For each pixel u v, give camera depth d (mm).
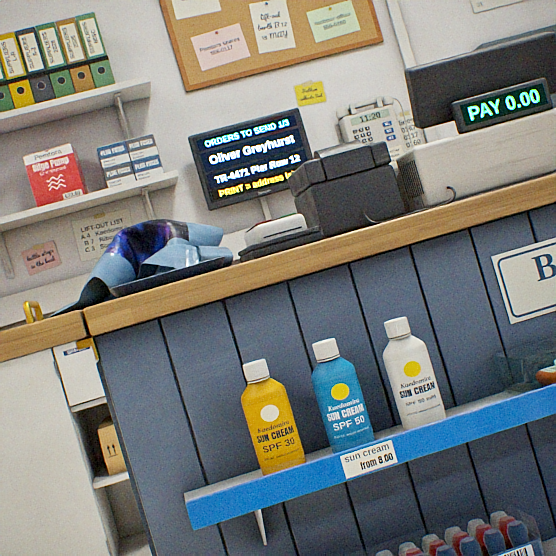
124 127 3551
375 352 1417
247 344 1389
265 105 3634
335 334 1409
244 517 1381
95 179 3539
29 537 3028
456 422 1269
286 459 1300
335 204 1591
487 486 1431
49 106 3279
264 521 1385
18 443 3033
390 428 1404
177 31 3581
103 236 3533
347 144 1629
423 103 1638
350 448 1313
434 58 3730
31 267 3495
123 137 3558
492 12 3769
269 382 1309
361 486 1407
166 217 3569
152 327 1373
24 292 3462
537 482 1441
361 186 1598
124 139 3558
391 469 1413
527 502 1438
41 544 3032
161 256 1586
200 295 1341
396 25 3687
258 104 3630
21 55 3309
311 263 1364
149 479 1365
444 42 3738
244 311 1390
